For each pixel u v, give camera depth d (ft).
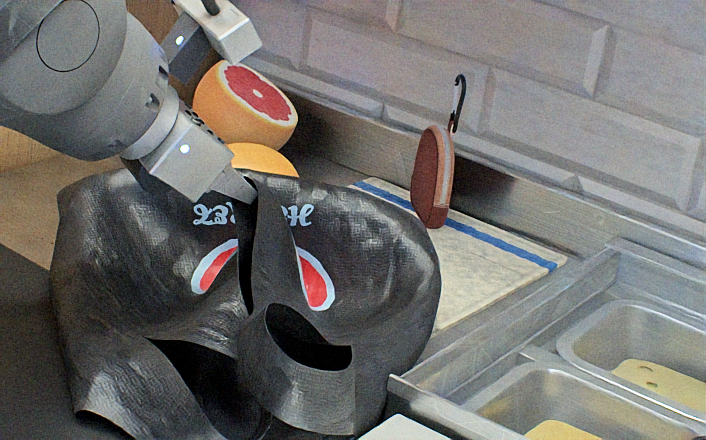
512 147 4.000
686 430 3.054
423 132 3.959
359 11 4.197
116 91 2.542
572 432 3.126
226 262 3.173
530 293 3.621
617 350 3.682
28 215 3.605
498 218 4.011
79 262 3.116
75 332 2.821
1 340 2.921
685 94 3.595
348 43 4.255
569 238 3.877
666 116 3.652
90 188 3.322
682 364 3.610
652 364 3.573
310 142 4.382
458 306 3.449
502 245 3.874
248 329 2.642
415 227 3.297
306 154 4.382
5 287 3.161
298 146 4.418
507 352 3.260
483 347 3.112
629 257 3.748
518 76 3.922
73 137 2.572
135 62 2.569
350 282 3.314
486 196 4.017
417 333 3.015
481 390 3.186
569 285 3.480
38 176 3.873
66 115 2.506
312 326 2.691
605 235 3.800
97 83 2.391
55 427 2.632
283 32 4.406
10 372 2.800
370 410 2.752
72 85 2.331
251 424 2.783
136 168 2.809
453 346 3.264
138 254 3.288
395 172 4.202
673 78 3.605
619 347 3.682
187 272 3.359
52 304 3.004
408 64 4.136
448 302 3.463
